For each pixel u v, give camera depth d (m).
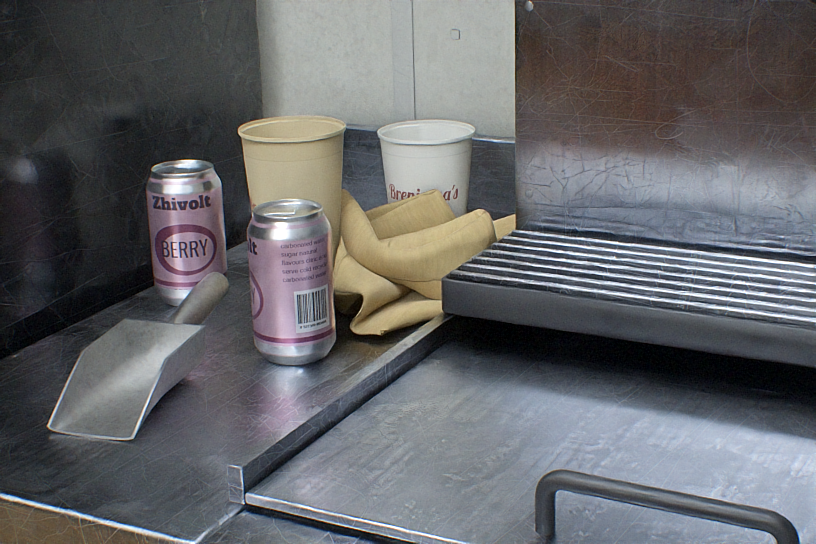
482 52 1.399
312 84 1.504
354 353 1.125
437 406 0.992
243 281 1.309
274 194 1.153
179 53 1.341
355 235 1.196
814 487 0.858
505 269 1.128
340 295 1.164
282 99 1.527
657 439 0.930
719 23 1.111
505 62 1.391
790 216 1.129
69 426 0.996
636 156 1.176
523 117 1.214
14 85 1.149
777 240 1.140
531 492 0.862
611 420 0.961
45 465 0.943
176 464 0.939
